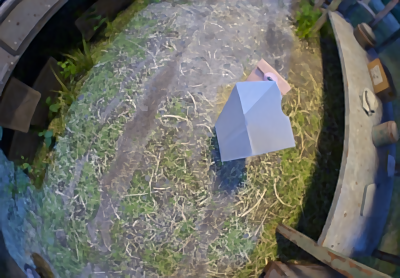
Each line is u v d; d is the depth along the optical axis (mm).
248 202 593
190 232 569
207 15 777
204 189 602
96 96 672
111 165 614
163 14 781
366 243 277
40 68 498
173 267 536
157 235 564
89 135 636
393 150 348
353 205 313
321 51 762
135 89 677
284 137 330
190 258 546
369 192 303
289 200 592
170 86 680
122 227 566
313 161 624
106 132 640
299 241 394
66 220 557
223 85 684
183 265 539
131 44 731
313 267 432
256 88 353
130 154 624
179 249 554
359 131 359
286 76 698
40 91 541
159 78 688
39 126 570
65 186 589
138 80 686
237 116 345
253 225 574
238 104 325
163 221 576
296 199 589
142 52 718
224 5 808
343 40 449
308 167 619
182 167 617
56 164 607
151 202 590
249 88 350
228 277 526
